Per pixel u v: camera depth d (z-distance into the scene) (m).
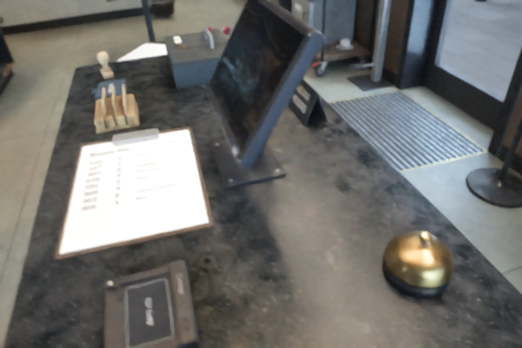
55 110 3.093
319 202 0.600
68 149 0.765
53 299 0.474
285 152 0.721
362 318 0.436
